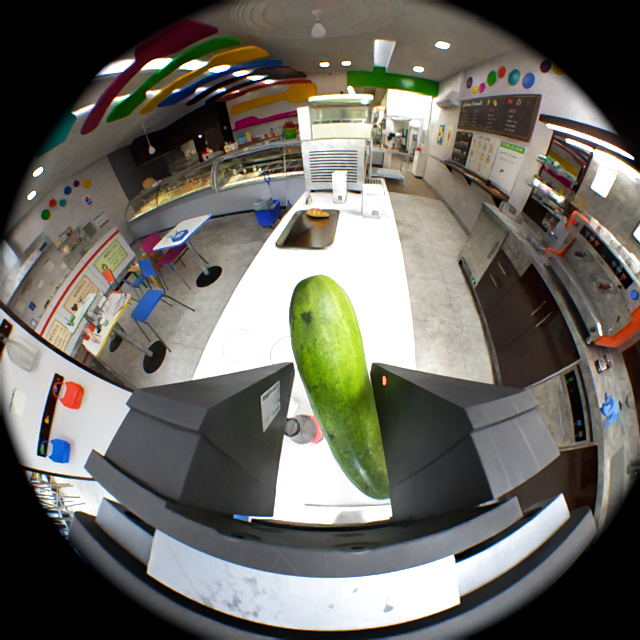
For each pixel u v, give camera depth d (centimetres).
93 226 202.1
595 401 27.4
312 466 33.8
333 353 9.8
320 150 89.1
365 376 10.8
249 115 311.8
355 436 9.4
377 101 502.1
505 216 118.6
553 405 57.2
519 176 107.1
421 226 261.1
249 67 103.6
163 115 161.8
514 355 102.4
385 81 211.6
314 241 77.7
